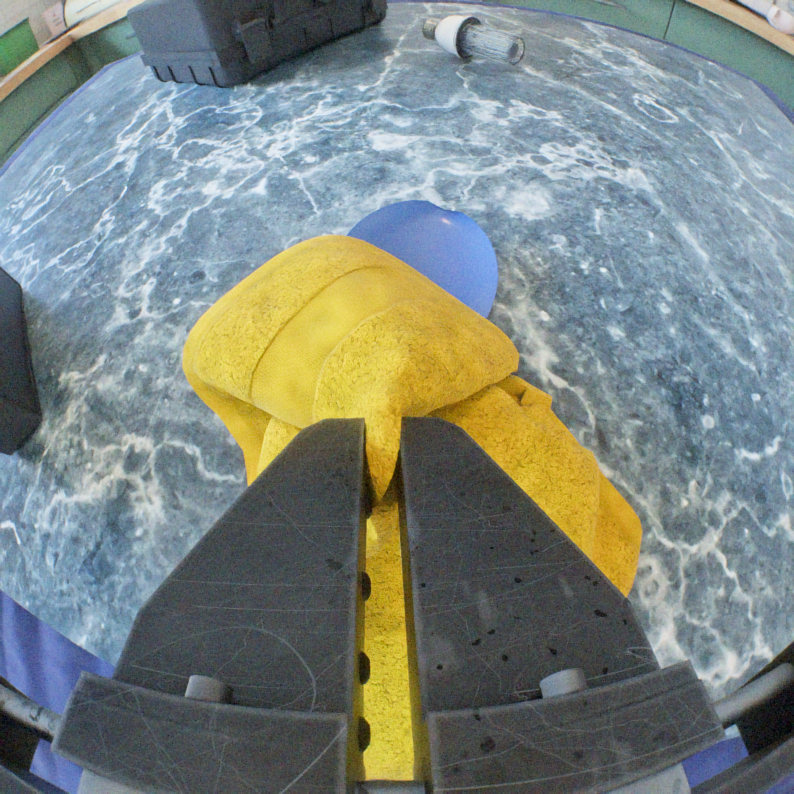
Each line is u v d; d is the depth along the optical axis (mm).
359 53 325
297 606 52
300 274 133
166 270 214
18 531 157
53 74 647
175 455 169
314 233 213
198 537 154
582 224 206
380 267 140
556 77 288
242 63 290
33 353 203
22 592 143
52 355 200
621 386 167
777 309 178
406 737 97
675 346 173
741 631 117
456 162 232
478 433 125
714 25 440
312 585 56
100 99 396
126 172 273
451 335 120
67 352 199
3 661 126
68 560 151
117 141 307
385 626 114
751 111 292
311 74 309
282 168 242
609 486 143
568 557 60
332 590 55
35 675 125
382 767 94
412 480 78
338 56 326
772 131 275
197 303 201
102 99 394
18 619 137
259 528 66
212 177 248
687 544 137
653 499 147
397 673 107
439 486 76
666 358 170
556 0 554
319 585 56
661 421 159
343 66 311
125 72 440
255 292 132
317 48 344
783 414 153
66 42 602
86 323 206
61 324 209
